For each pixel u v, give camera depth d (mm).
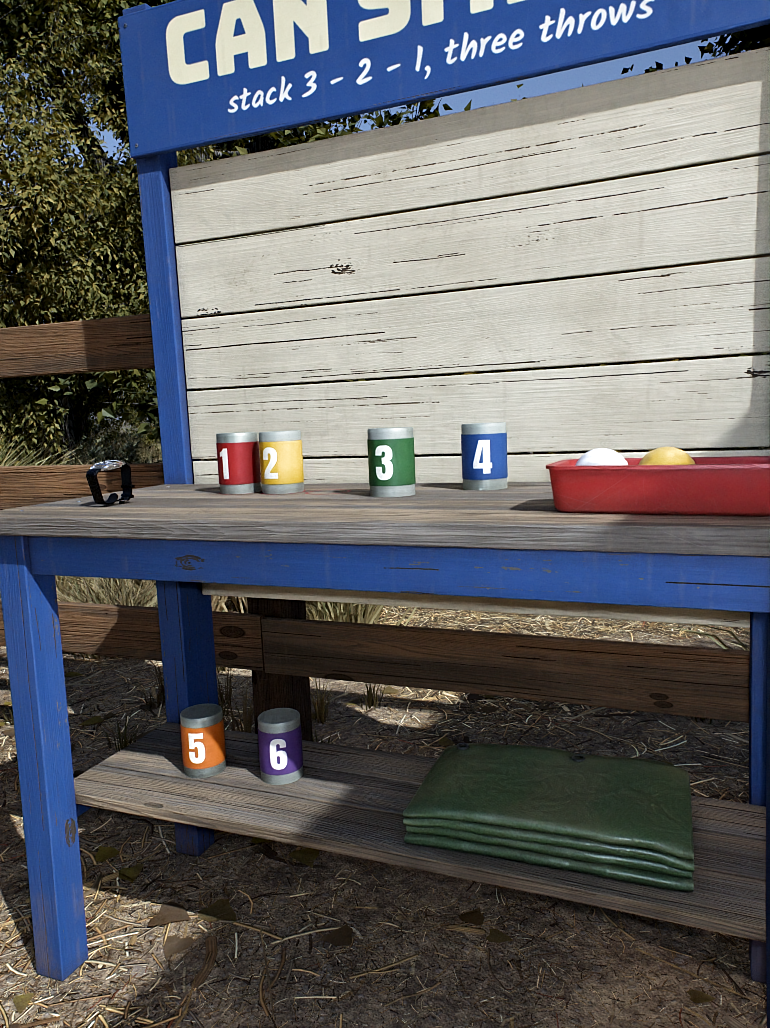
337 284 1506
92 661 3110
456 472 1465
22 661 1280
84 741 2332
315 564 1058
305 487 1480
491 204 1375
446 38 1330
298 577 1071
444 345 1441
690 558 874
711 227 1250
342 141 1463
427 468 1486
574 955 1346
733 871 1063
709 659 1519
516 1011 1230
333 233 1495
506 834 1091
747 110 1211
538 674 1655
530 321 1376
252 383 1607
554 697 1649
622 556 901
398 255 1451
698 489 898
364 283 1484
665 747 2121
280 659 1900
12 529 1208
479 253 1394
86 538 1207
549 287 1356
